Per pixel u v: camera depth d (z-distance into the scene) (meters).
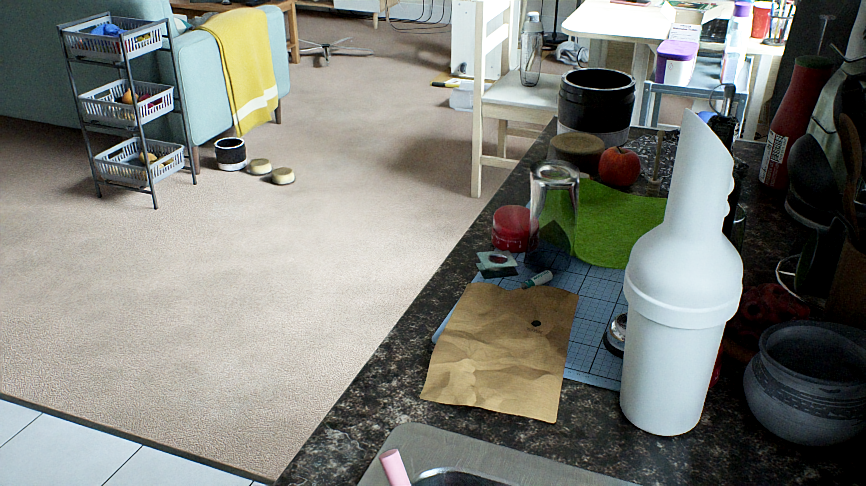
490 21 4.518
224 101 3.490
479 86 3.056
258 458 1.986
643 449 0.757
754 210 1.202
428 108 4.277
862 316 0.793
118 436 2.055
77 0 3.227
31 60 3.476
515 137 3.906
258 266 2.810
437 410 0.804
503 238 1.072
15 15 3.390
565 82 1.381
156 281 2.721
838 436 0.727
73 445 2.028
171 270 2.785
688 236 0.661
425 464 0.736
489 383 0.823
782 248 1.100
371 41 5.481
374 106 4.304
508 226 1.068
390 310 2.566
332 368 2.302
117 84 3.256
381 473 0.725
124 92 3.287
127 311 2.560
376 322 2.507
